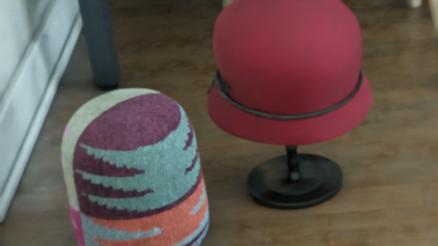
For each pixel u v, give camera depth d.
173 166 1.246
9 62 1.625
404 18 1.872
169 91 1.730
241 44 1.257
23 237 1.396
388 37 1.810
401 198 1.366
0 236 1.405
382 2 1.949
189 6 2.053
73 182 1.262
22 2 1.727
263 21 1.256
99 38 1.710
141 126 1.231
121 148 1.219
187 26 1.965
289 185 1.405
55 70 1.816
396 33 1.820
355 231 1.313
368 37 1.820
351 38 1.261
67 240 1.377
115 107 1.258
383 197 1.373
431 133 1.503
